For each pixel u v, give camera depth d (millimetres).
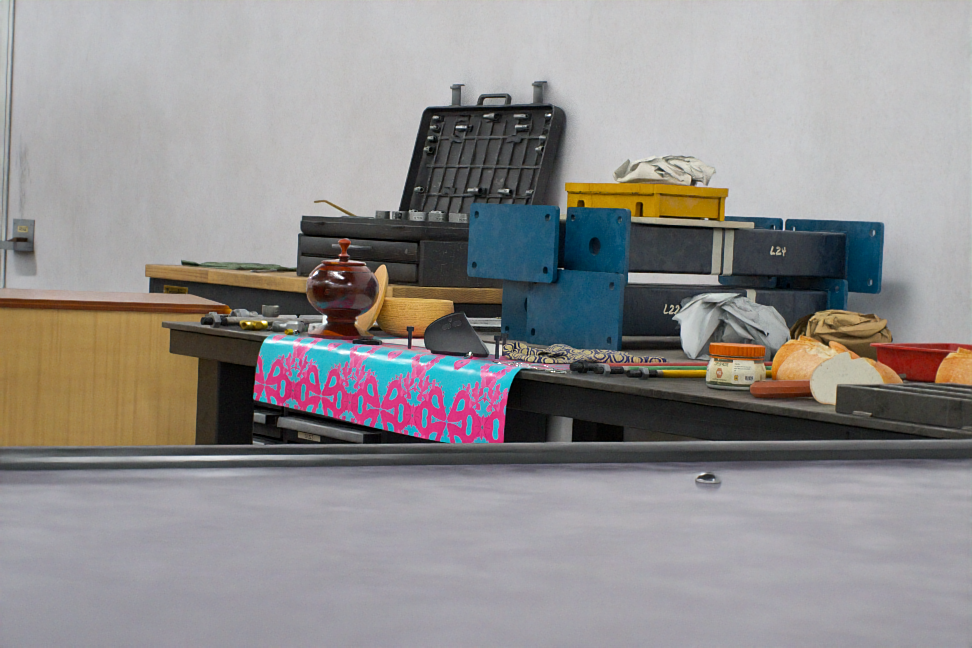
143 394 4244
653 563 427
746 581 410
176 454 553
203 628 340
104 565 396
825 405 2752
